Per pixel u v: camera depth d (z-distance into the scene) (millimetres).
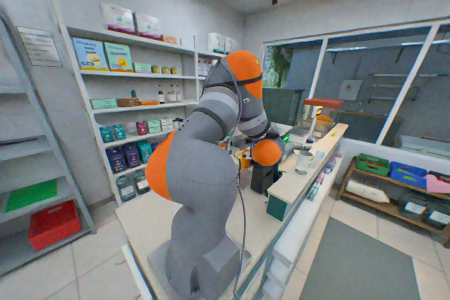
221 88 470
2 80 1127
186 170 317
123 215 714
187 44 2070
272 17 2373
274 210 724
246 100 572
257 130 636
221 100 439
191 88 2325
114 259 1344
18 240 1362
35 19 1150
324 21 1973
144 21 1407
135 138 1652
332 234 1653
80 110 1493
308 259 1408
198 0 1995
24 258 1230
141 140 2017
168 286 461
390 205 1873
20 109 1228
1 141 1192
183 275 433
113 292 1136
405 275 1310
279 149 711
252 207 791
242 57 504
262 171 828
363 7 1714
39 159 1391
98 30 1196
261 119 623
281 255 774
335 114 1662
